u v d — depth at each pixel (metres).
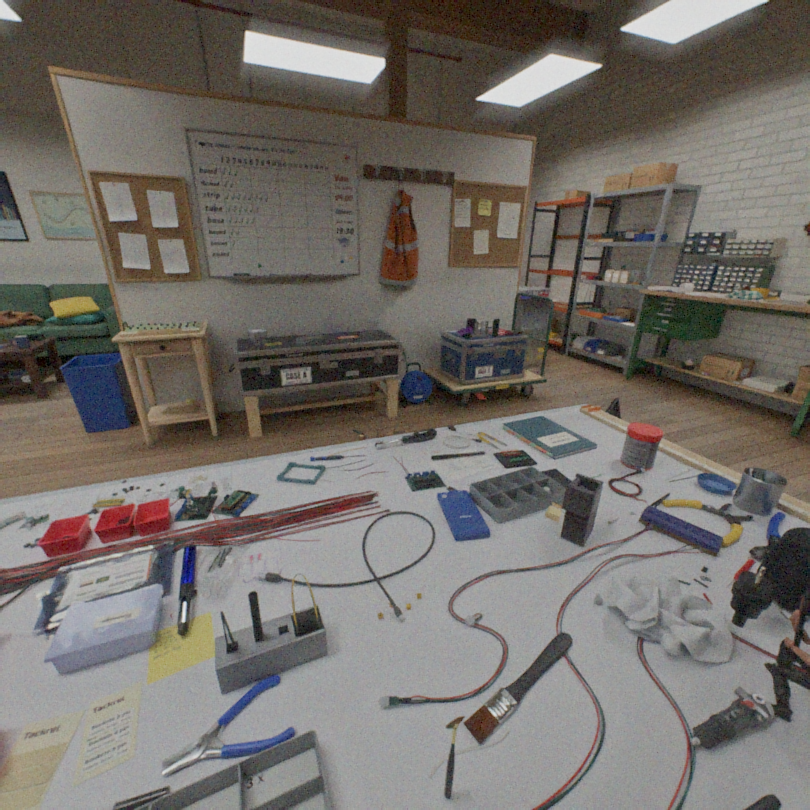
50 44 3.915
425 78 5.207
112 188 2.402
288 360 2.644
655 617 0.530
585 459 1.001
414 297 3.395
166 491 0.847
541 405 3.383
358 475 0.919
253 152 2.596
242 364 2.543
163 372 2.882
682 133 3.752
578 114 4.782
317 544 0.705
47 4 3.818
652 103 3.971
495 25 4.186
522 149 3.272
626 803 0.382
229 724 0.438
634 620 0.539
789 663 0.480
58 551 0.665
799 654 0.443
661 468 0.964
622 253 4.486
